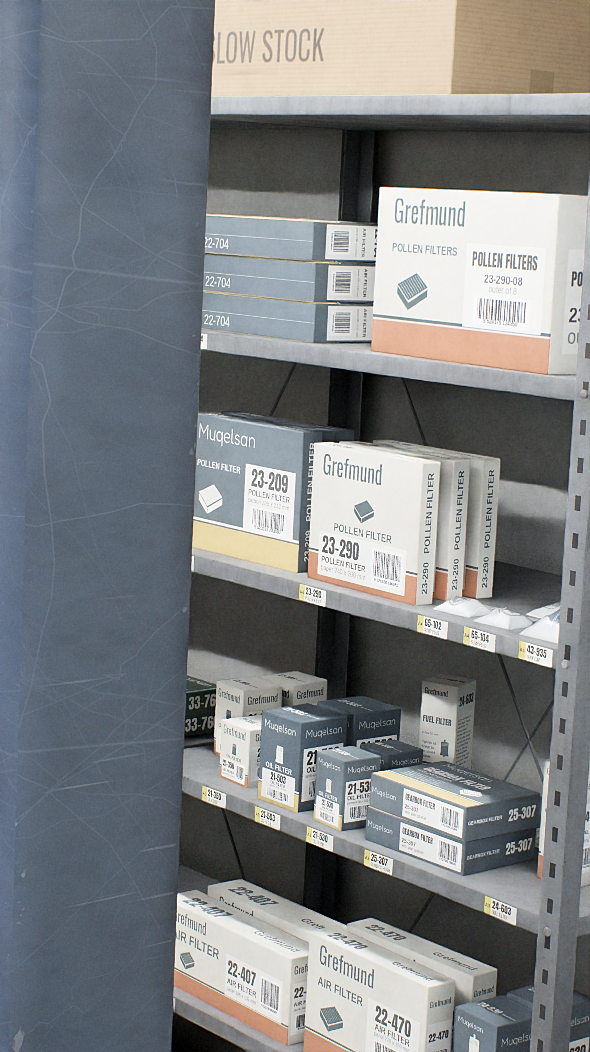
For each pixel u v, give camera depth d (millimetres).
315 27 3225
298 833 3315
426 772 3235
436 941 3793
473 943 3721
